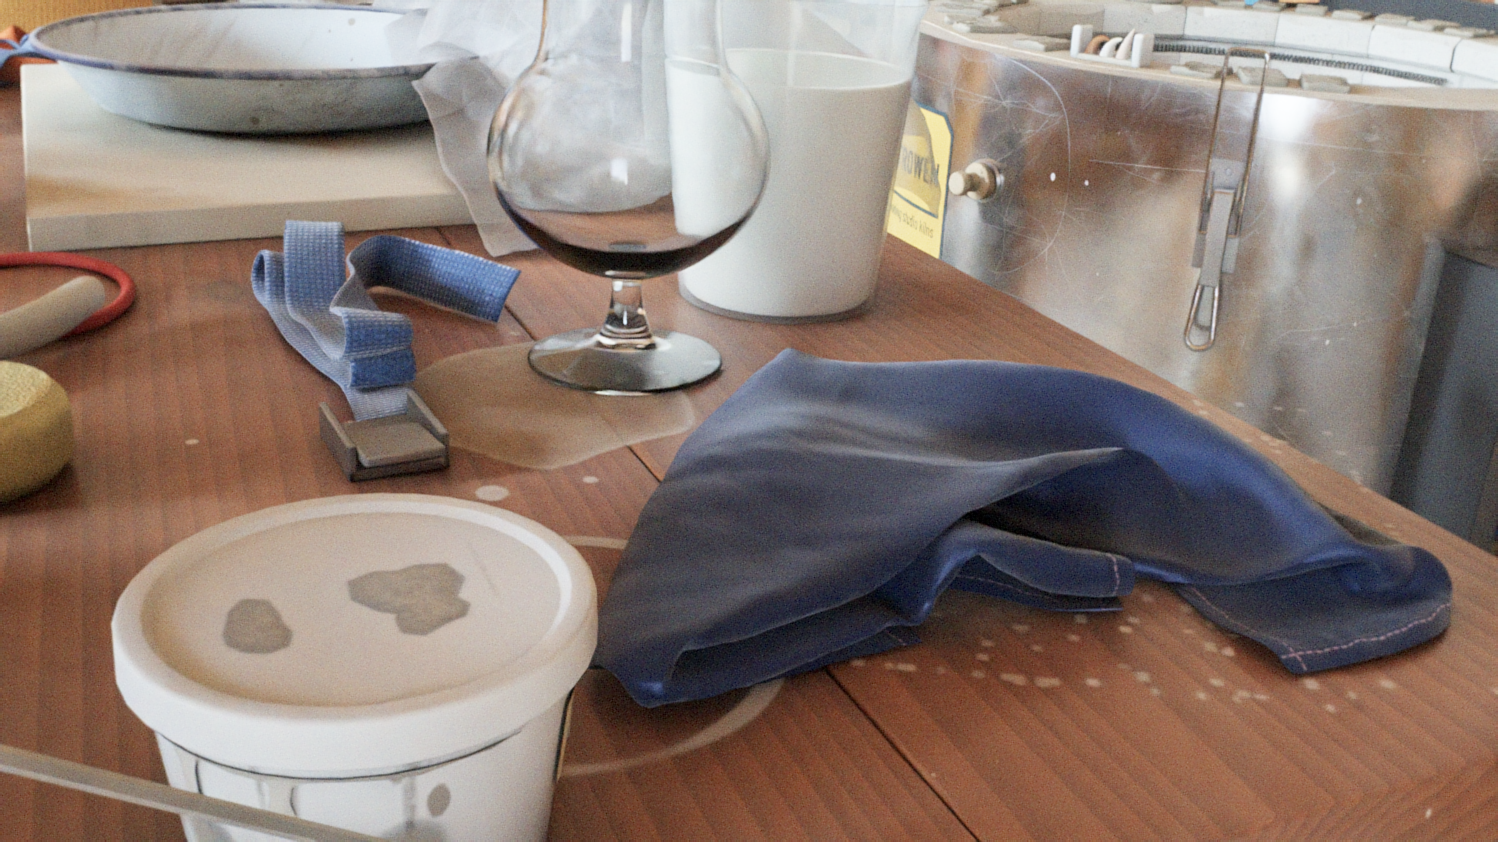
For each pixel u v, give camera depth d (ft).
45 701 1.168
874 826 1.078
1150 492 1.552
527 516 1.521
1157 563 1.439
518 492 1.574
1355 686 1.292
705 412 1.812
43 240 2.281
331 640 0.916
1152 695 1.263
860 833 1.070
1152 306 4.447
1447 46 5.738
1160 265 4.397
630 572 1.308
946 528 1.349
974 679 1.273
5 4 5.932
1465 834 1.223
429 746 0.848
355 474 1.572
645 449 1.698
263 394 1.793
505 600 0.974
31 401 1.498
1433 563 1.435
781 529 1.356
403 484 1.577
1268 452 1.786
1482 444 4.192
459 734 0.857
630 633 1.204
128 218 2.323
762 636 1.254
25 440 1.470
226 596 0.959
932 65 4.893
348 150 2.794
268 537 1.039
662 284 2.297
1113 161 4.378
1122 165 4.366
